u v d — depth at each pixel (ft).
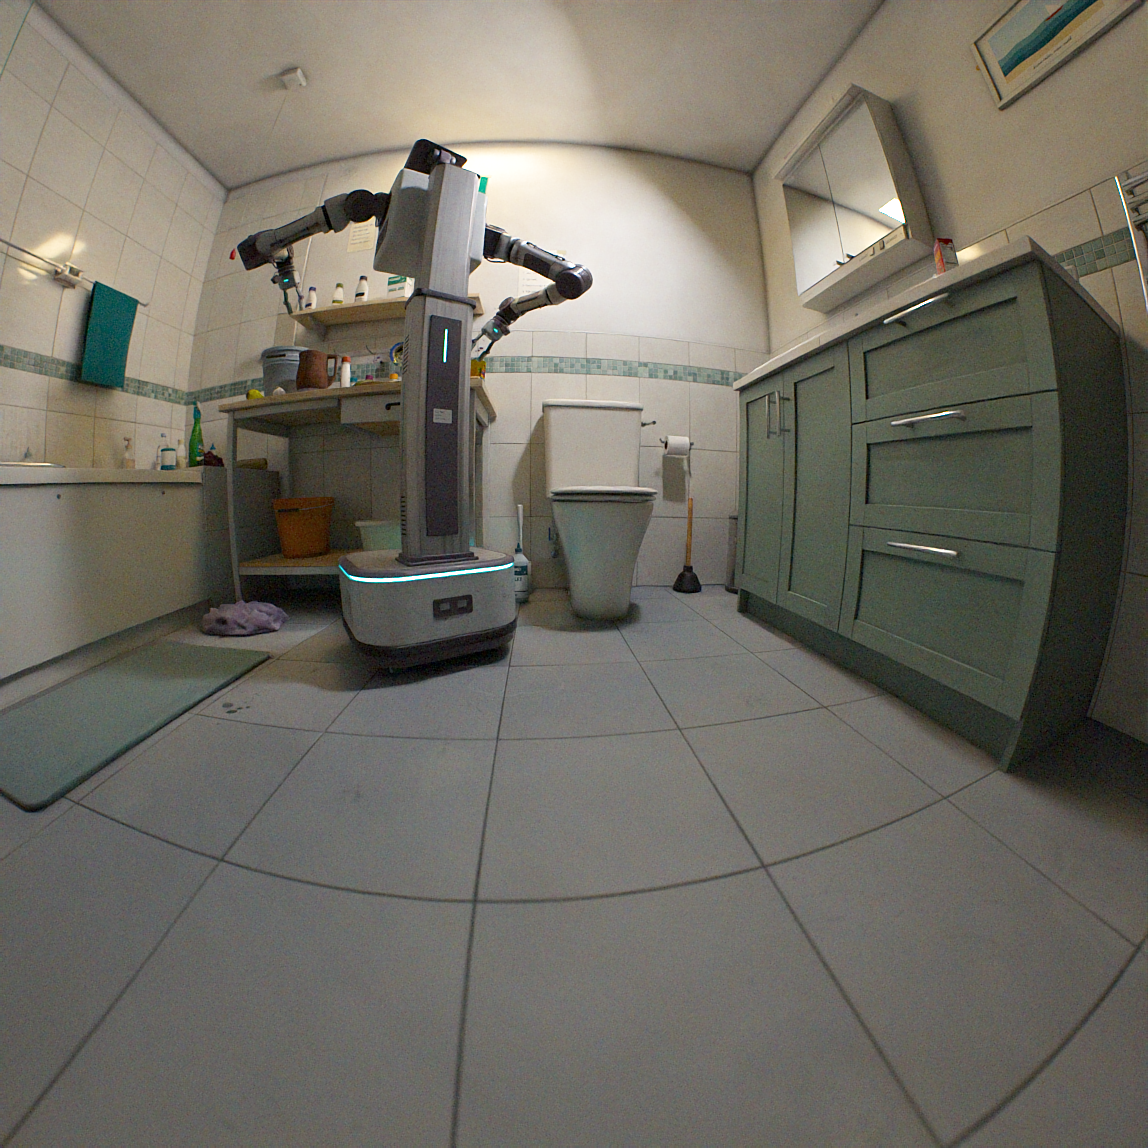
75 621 1.902
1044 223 1.390
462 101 3.947
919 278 2.896
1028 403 1.270
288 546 4.552
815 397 3.150
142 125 2.002
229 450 3.919
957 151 1.844
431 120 4.251
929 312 1.789
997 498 1.557
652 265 5.696
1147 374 1.021
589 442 5.410
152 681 2.098
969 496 1.748
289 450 5.255
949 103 1.632
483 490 5.704
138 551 2.740
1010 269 1.150
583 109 4.327
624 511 4.079
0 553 1.180
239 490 4.484
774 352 5.946
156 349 3.999
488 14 2.404
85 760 1.093
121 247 2.654
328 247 4.980
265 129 3.334
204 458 4.235
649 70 3.452
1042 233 1.444
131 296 3.167
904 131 2.290
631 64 3.360
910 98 1.988
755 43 2.668
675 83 3.660
